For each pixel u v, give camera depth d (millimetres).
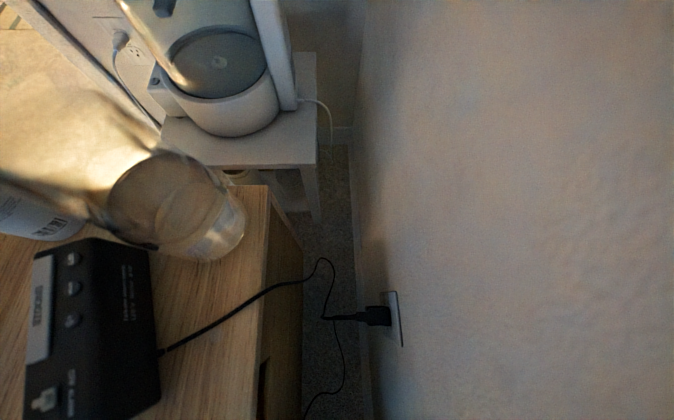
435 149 203
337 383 674
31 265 261
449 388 189
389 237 371
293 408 451
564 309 94
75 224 269
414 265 262
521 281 114
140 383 203
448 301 187
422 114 229
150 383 212
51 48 1096
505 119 122
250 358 237
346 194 884
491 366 138
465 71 156
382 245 423
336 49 606
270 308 304
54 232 255
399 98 300
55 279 191
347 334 719
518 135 114
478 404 152
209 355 237
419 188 241
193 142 453
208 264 268
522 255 113
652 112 67
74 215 265
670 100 63
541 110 101
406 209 284
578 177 87
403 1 275
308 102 497
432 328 219
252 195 300
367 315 350
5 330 239
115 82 658
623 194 74
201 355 237
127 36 547
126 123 963
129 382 194
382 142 401
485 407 145
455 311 177
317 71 662
